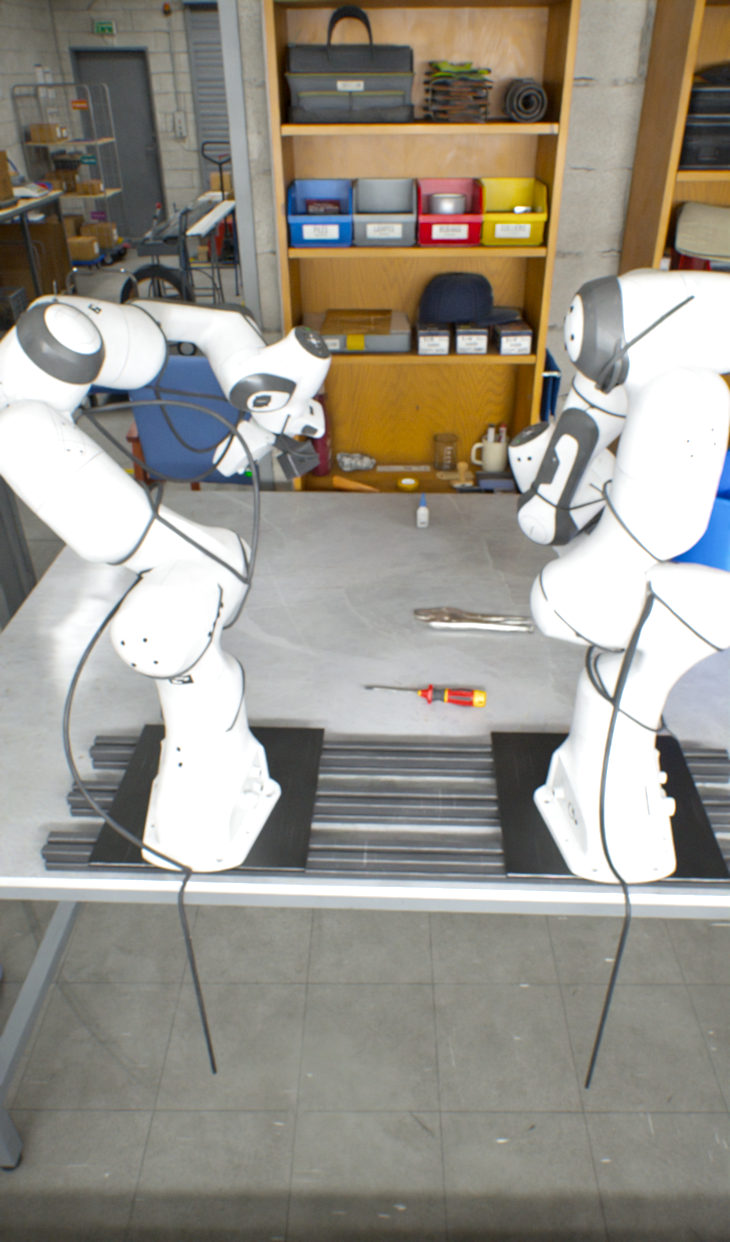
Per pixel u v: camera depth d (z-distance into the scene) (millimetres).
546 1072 1853
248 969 2069
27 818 1273
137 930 2165
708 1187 1661
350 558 1946
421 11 2032
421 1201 1643
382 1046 1904
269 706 1495
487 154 2196
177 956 2101
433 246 2064
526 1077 1844
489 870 1151
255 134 2191
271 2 1777
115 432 5151
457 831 1247
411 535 2041
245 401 1341
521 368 2428
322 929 2165
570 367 2516
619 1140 1734
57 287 7929
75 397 1034
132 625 961
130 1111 1788
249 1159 1708
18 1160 1694
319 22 2045
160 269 6220
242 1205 1638
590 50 2088
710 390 844
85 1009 1983
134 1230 1604
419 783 1332
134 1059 1882
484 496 2224
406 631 1692
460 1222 1612
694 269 2148
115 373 1147
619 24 2059
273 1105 1797
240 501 2206
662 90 1985
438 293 2183
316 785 1263
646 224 2106
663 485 889
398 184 2186
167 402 1047
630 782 1121
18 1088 1829
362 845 1173
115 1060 1880
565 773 1172
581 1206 1634
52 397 1014
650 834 1106
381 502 2197
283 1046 1905
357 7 1787
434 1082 1836
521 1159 1705
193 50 9788
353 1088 1826
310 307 2408
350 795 1260
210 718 1116
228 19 2051
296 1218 1619
